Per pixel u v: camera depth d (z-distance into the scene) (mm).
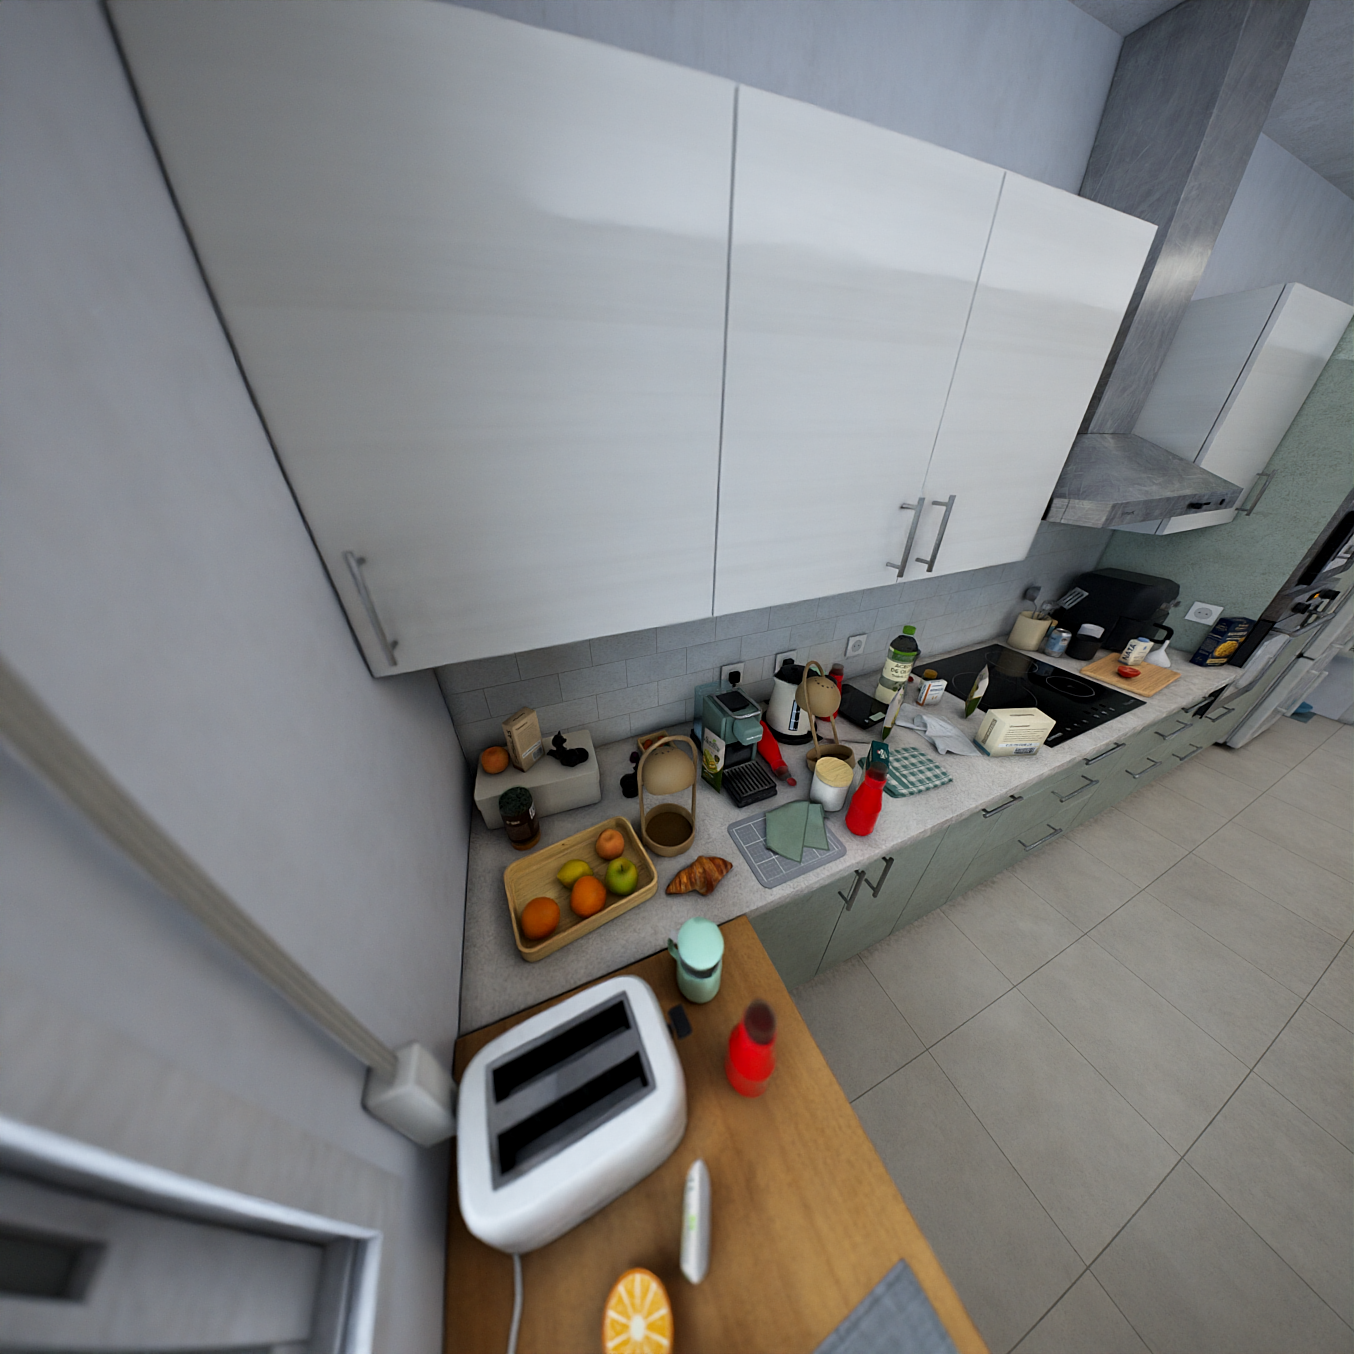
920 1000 1310
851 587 862
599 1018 492
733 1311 385
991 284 658
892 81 747
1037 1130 1027
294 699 393
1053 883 1642
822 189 510
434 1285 387
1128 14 802
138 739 231
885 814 975
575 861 829
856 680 1532
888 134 507
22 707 156
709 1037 594
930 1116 1067
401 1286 338
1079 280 718
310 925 346
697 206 473
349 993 377
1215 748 2303
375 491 486
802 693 1049
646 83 408
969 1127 1042
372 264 399
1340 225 1445
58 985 167
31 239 213
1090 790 1547
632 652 1126
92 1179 184
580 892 755
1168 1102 1049
